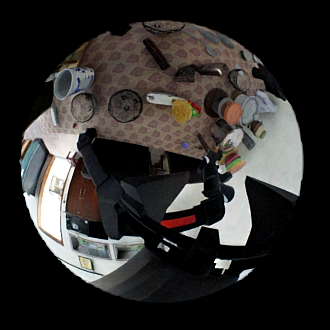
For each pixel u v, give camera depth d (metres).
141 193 0.054
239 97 0.179
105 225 0.088
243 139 0.322
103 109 0.224
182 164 0.571
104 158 0.374
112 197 0.123
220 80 0.158
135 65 0.122
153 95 0.189
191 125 0.361
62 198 0.655
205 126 0.369
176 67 0.142
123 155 0.442
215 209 0.143
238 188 0.415
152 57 0.105
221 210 0.140
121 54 0.069
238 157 0.360
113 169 0.378
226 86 0.173
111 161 0.389
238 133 0.260
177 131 0.384
